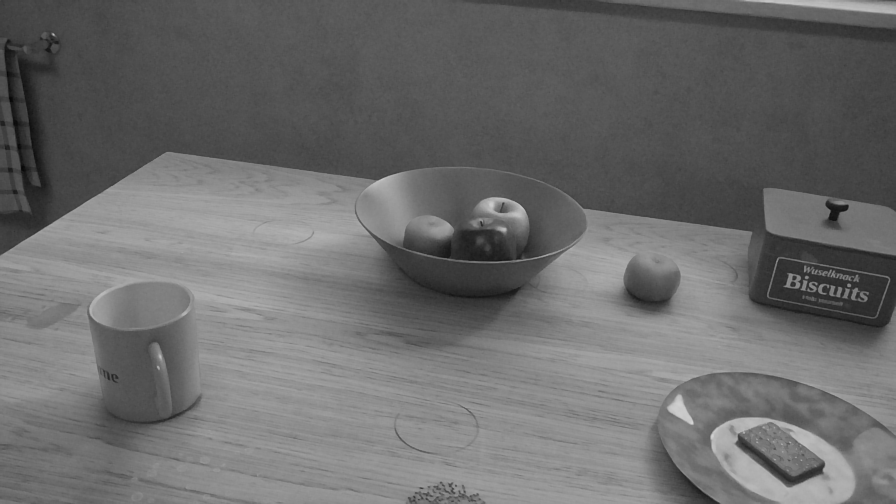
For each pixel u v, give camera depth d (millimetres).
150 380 655
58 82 1443
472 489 629
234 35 1334
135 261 925
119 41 1383
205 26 1338
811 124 1203
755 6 1120
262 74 1354
